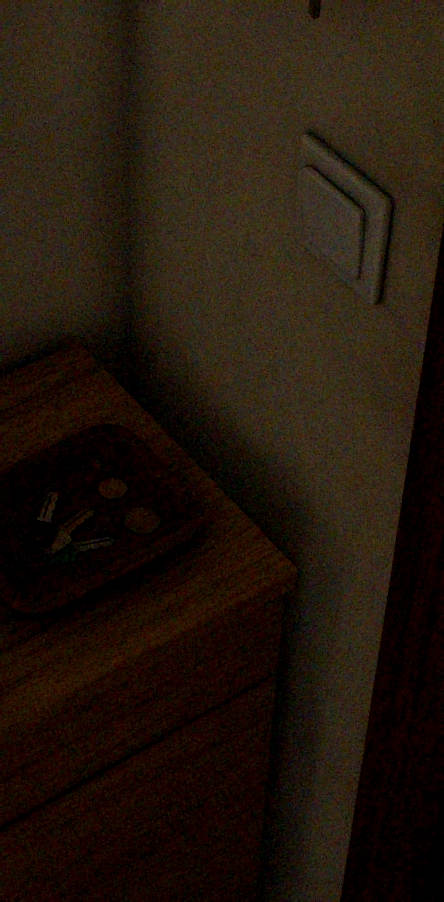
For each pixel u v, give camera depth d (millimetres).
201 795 1471
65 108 1336
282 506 1440
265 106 1222
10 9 1250
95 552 1326
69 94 1330
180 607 1304
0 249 1385
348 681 1472
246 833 1561
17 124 1318
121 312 1511
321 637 1479
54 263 1429
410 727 1387
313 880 1698
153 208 1410
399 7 1062
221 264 1360
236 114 1256
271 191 1261
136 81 1350
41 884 1407
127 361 1554
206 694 1377
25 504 1355
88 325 1497
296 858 1709
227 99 1258
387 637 1358
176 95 1311
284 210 1257
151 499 1357
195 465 1395
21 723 1242
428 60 1061
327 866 1658
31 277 1423
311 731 1567
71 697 1259
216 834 1529
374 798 1488
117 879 1475
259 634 1368
